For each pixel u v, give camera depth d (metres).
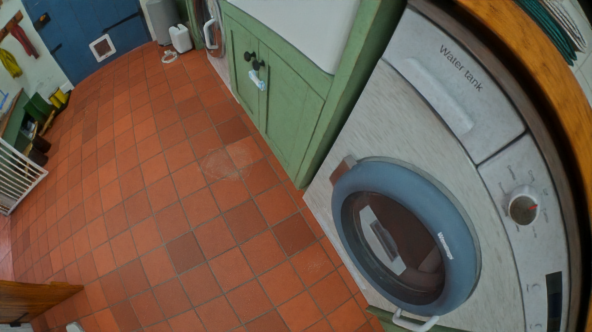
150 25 1.271
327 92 0.347
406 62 0.186
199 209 0.863
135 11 1.045
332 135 0.463
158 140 0.985
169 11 1.083
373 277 0.519
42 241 0.659
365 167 0.369
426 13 0.134
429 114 0.219
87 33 0.880
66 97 1.081
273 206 0.894
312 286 0.771
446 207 0.229
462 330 0.250
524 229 0.113
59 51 0.774
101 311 0.606
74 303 0.579
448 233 0.221
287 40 0.362
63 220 0.745
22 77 0.572
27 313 0.320
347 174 0.424
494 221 0.165
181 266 0.760
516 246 0.127
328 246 0.841
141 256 0.755
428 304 0.306
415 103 0.232
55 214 0.747
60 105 1.061
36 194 0.763
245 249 0.814
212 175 0.929
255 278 0.771
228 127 1.040
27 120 0.881
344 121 0.426
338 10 0.212
